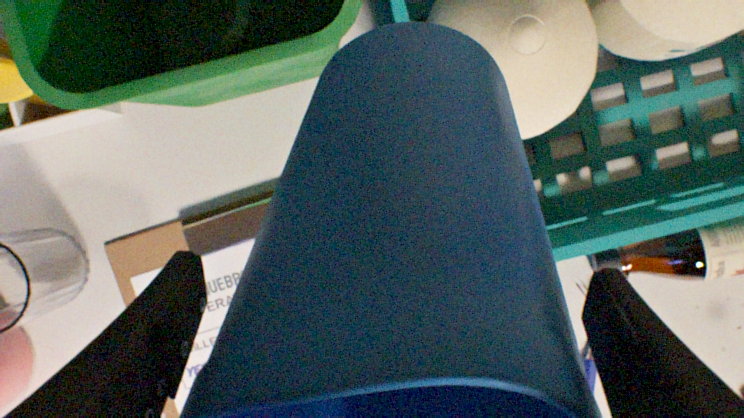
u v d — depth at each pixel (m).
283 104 0.491
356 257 0.093
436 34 0.139
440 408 0.136
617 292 0.094
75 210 0.497
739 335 0.504
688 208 0.399
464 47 0.139
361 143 0.114
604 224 0.418
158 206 0.497
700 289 0.501
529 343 0.078
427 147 0.107
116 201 0.497
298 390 0.080
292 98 0.491
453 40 0.139
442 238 0.091
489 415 0.130
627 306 0.091
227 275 0.496
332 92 0.134
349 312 0.086
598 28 0.445
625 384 0.087
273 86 0.468
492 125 0.119
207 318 0.499
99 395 0.071
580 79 0.384
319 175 0.113
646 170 0.488
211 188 0.496
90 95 0.303
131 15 0.446
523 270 0.091
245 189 0.496
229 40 0.477
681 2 0.377
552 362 0.079
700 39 0.394
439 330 0.078
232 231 0.482
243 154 0.494
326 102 0.132
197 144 0.494
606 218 0.439
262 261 0.105
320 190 0.110
